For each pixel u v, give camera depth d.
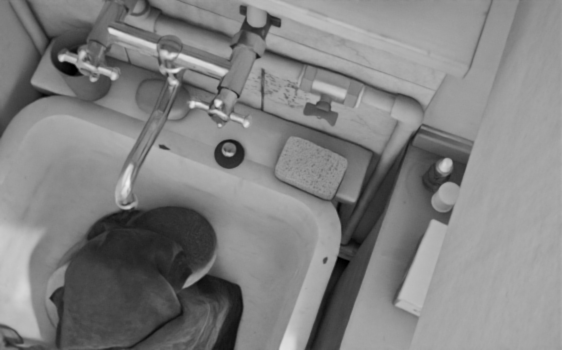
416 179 1.008
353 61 0.872
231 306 1.180
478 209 0.417
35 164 1.152
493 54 0.767
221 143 1.095
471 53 0.505
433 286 0.469
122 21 0.843
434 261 0.897
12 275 1.188
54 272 1.128
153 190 1.242
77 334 1.089
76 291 1.073
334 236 1.067
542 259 0.271
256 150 1.100
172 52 0.818
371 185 1.181
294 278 1.165
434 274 0.481
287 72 0.911
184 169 1.133
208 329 1.140
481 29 0.510
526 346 0.254
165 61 0.827
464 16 0.512
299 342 1.026
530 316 0.261
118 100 1.118
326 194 1.052
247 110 1.117
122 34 0.827
